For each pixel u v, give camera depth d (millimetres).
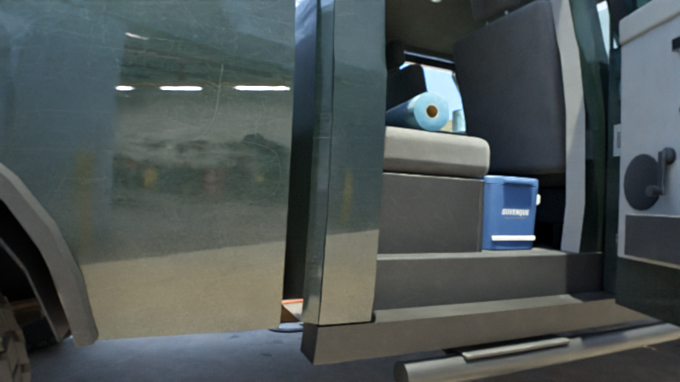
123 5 761
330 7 944
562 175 1722
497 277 1273
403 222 1255
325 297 927
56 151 712
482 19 1860
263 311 877
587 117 1436
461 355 1116
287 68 875
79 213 729
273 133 863
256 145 850
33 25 696
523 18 1615
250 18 856
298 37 1082
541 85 1605
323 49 941
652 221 993
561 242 1496
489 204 1508
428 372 1048
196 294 819
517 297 1306
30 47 694
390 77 2579
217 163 821
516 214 1545
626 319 1398
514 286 1301
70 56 718
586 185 1424
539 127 1654
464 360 1105
